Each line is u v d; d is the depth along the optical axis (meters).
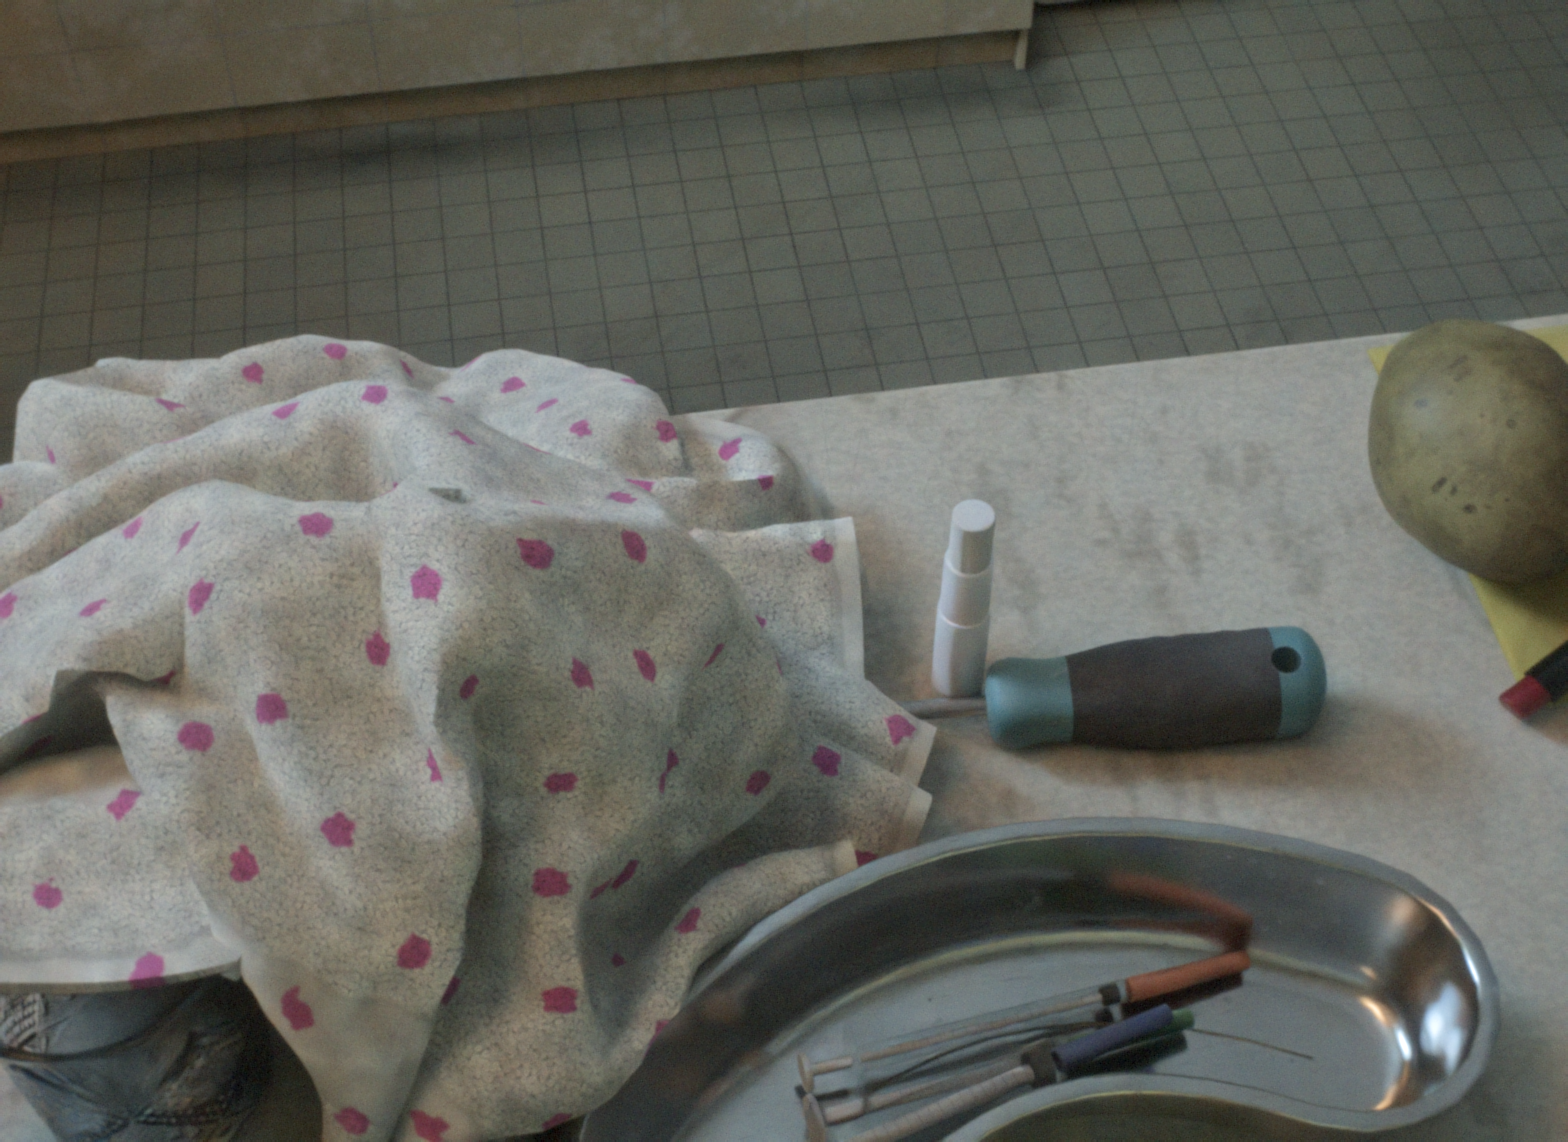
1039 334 2.070
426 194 2.207
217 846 0.484
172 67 2.154
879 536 0.705
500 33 2.187
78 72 2.140
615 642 0.527
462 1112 0.502
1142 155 2.246
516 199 2.201
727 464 0.693
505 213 2.187
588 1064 0.512
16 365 2.046
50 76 2.138
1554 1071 0.579
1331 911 0.584
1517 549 0.644
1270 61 2.352
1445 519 0.655
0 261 2.143
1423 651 0.673
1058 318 2.085
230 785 0.494
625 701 0.516
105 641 0.499
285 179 2.223
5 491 0.637
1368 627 0.680
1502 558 0.649
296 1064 0.582
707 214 2.185
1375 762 0.646
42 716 0.523
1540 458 0.638
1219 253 2.146
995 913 0.597
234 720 0.503
